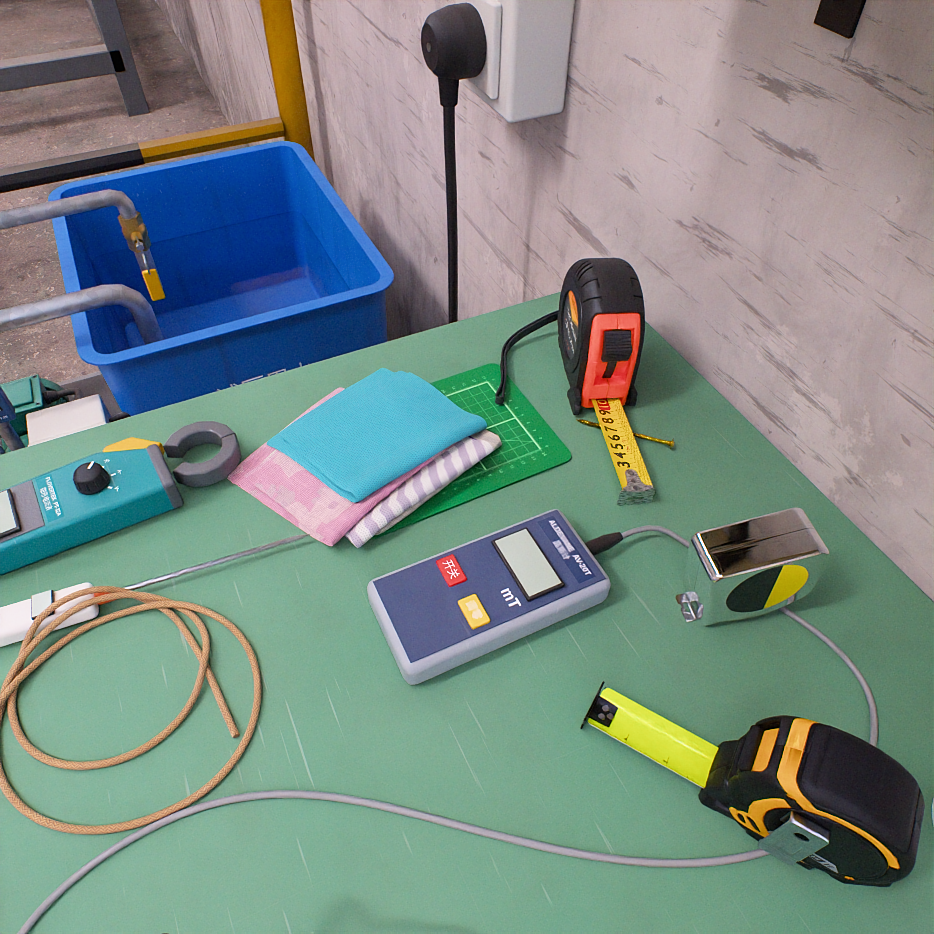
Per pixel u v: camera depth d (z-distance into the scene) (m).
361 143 1.374
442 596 0.470
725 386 0.647
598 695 0.443
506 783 0.420
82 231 1.294
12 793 0.408
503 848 0.397
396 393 0.610
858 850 0.347
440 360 0.664
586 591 0.476
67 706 0.446
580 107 0.708
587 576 0.481
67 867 0.388
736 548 0.446
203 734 0.436
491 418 0.612
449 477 0.545
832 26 0.440
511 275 0.970
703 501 0.559
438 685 0.459
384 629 0.462
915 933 0.371
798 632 0.486
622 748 0.434
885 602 0.502
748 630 0.486
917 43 0.401
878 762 0.347
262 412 0.618
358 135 1.375
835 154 0.471
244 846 0.396
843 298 0.503
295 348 1.079
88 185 1.255
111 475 0.532
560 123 0.748
